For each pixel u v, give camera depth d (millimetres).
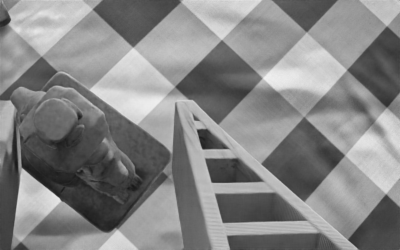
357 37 398
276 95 384
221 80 381
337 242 116
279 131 380
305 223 121
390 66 397
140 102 372
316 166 379
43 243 350
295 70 388
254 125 379
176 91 376
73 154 124
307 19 396
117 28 378
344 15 399
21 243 349
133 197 168
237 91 381
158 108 373
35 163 136
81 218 355
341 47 395
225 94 380
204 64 381
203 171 134
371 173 383
